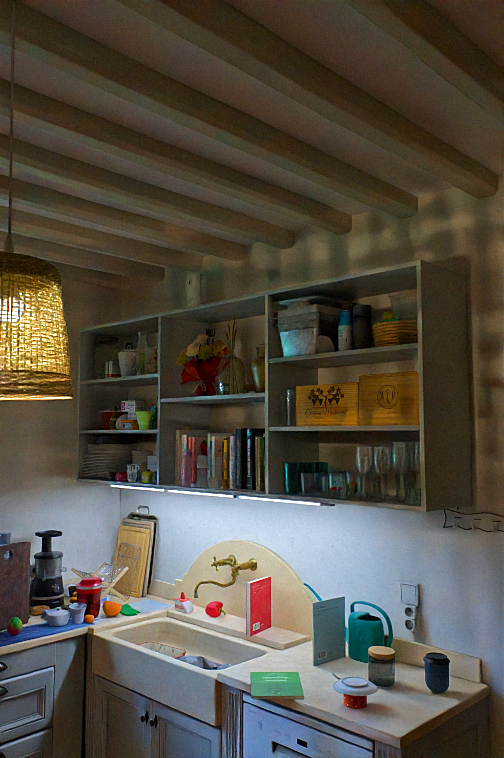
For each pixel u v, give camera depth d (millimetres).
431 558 2778
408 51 1816
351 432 3089
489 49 1810
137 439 4219
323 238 3267
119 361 3853
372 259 3061
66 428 4067
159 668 2942
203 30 1588
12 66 1448
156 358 3642
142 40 1763
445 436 2542
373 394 2603
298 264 3369
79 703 3327
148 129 2268
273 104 2098
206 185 2580
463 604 2672
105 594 3732
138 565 3973
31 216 3123
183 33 1600
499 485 2597
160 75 1919
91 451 4007
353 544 3048
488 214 2689
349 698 2356
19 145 2352
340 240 3194
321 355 2783
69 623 3406
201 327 3746
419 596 2806
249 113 2156
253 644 3128
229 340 3687
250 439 3165
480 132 2299
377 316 3025
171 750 2920
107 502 4244
